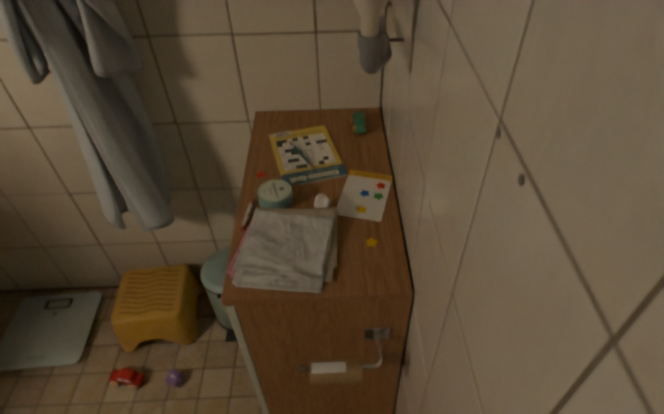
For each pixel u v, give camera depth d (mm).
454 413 561
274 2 1048
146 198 1229
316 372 841
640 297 210
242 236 912
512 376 368
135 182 1188
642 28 201
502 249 380
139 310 1519
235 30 1090
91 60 990
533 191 318
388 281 829
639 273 209
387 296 815
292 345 927
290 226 913
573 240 266
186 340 1590
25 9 876
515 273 354
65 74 978
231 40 1108
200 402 1465
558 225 284
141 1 1035
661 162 193
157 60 1136
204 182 1428
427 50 644
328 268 844
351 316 858
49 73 1082
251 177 1043
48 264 1680
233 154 1354
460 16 476
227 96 1216
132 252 1652
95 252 1643
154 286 1589
